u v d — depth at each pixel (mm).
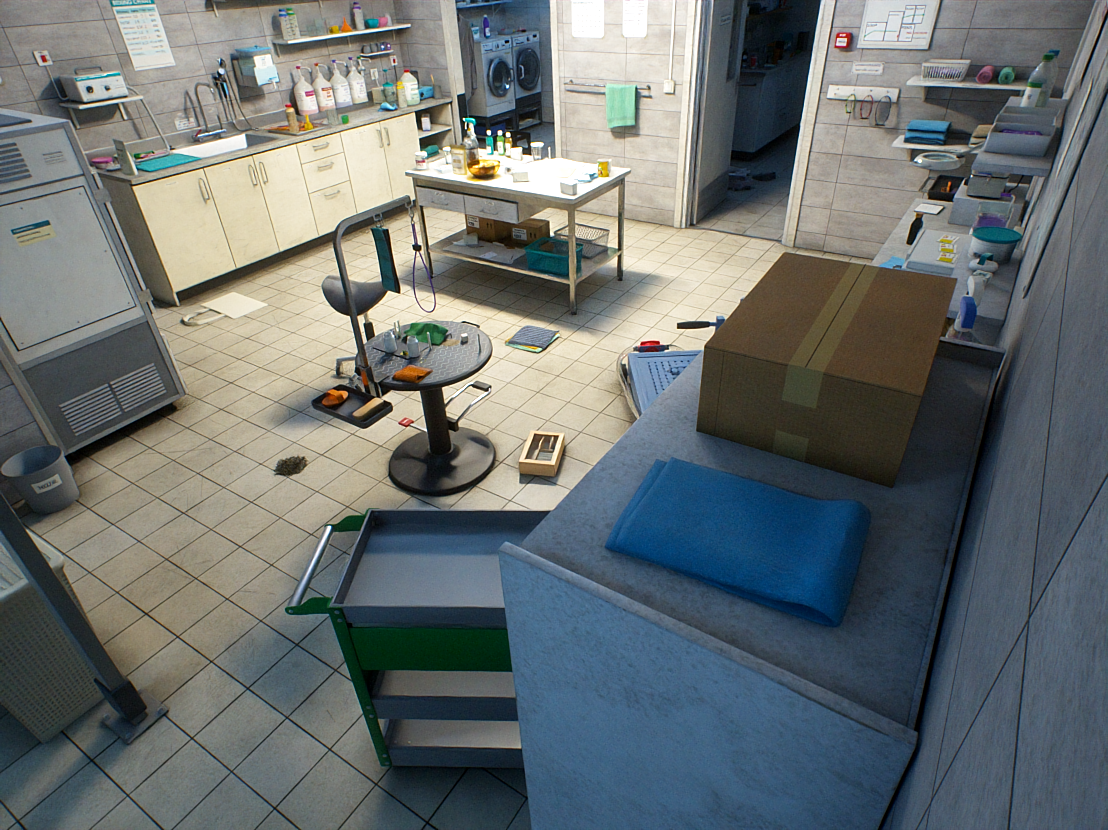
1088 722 241
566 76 5853
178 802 2028
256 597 2661
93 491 3233
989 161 2108
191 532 2977
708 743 815
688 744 840
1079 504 353
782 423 1011
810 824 783
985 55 4279
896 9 4394
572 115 6003
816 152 5073
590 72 5719
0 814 2024
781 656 751
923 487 973
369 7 6240
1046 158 2109
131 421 3575
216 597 2668
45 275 3068
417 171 4763
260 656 2436
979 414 1115
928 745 592
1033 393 682
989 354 1229
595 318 4566
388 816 1971
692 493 946
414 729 2106
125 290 3366
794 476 1002
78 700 2249
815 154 5083
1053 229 1162
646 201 6023
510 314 4659
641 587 838
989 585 550
